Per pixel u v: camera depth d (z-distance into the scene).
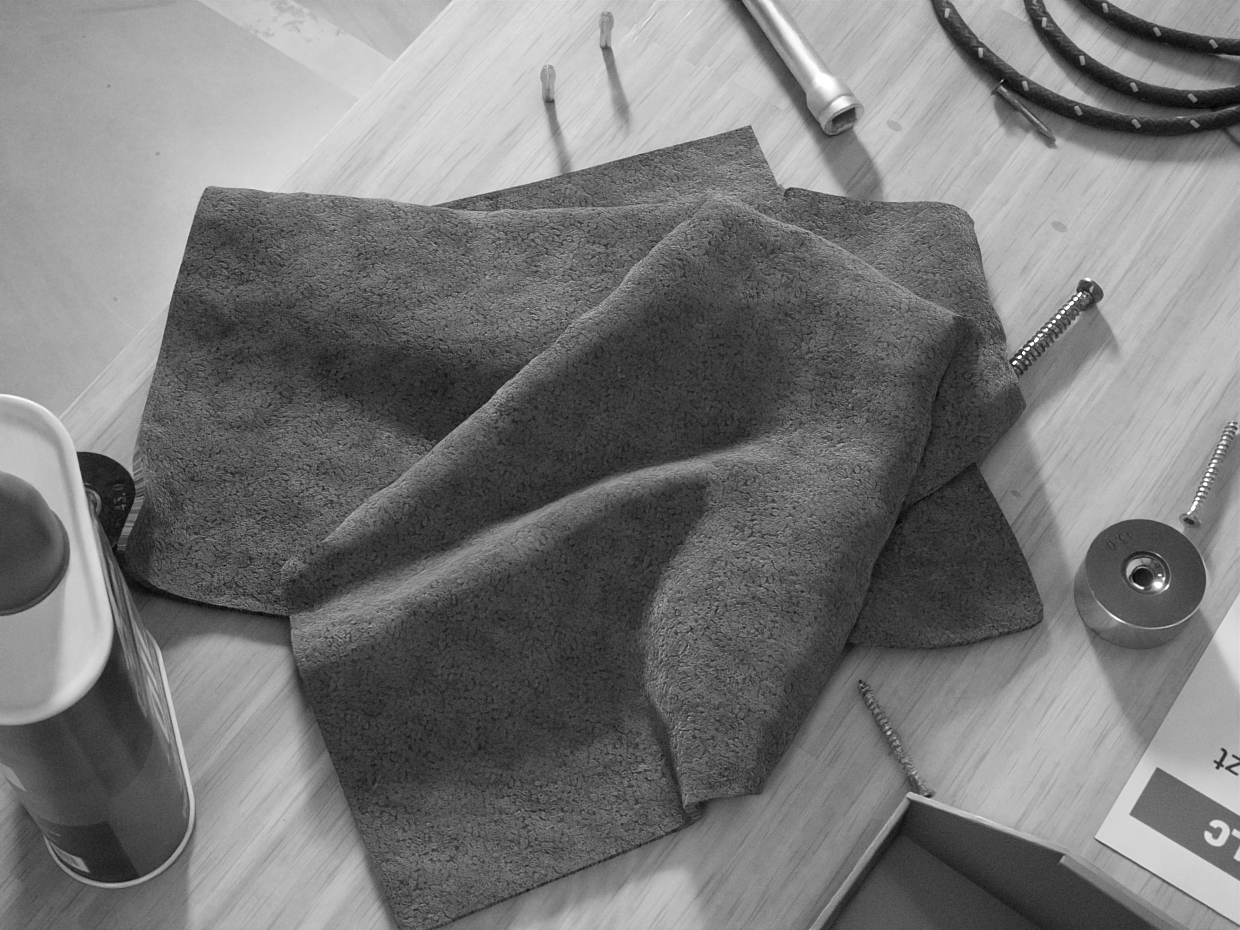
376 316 0.843
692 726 0.762
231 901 0.764
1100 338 0.867
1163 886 0.773
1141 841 0.779
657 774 0.781
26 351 1.879
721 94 0.913
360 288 0.847
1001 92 0.910
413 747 0.784
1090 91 0.918
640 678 0.792
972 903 0.764
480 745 0.785
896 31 0.929
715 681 0.766
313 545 0.817
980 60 0.917
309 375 0.844
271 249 0.854
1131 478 0.841
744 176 0.883
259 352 0.847
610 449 0.820
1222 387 0.859
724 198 0.842
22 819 0.775
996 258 0.882
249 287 0.851
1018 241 0.885
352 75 2.007
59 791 0.675
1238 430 0.851
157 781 0.718
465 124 0.904
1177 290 0.877
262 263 0.853
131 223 1.936
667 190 0.886
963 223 0.868
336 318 0.845
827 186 0.895
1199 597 0.798
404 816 0.774
